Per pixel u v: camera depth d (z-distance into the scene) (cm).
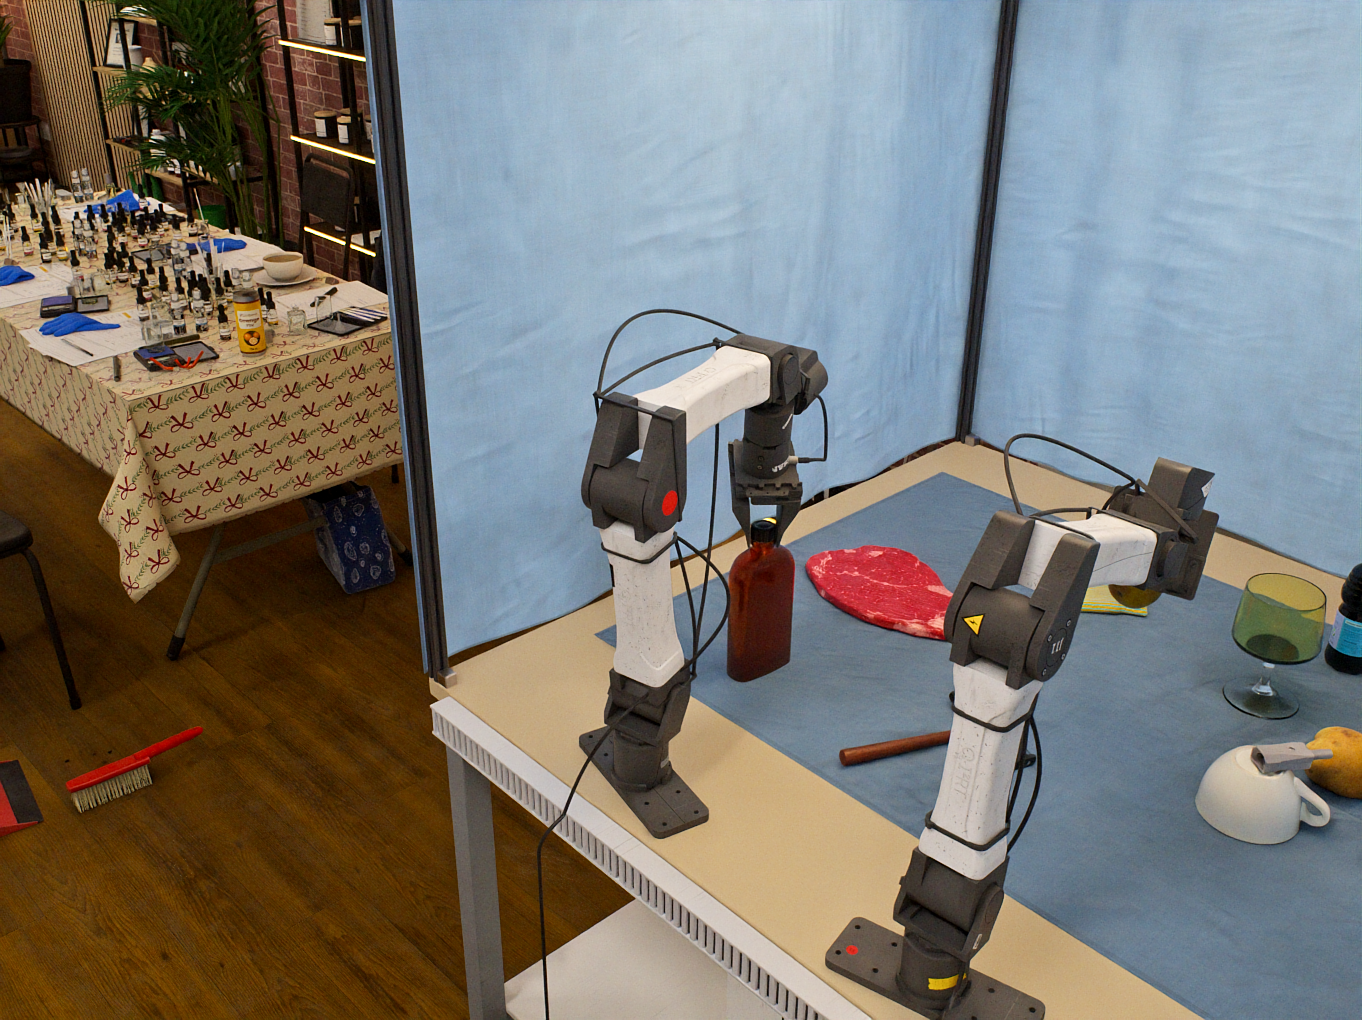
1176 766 154.8
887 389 220.8
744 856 140.6
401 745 289.5
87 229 363.6
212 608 340.6
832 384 212.6
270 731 293.7
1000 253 224.9
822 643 178.1
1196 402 205.4
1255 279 193.6
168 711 300.1
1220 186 192.6
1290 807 142.1
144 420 279.2
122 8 632.7
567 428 173.2
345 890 249.3
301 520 385.2
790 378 148.6
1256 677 171.6
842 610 185.9
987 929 118.9
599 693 167.3
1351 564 194.5
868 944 128.1
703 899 135.2
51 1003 224.5
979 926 117.1
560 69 154.4
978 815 114.7
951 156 214.2
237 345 304.9
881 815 146.6
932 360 229.7
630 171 168.1
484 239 155.7
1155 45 194.0
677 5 164.5
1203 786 147.1
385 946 236.7
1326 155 180.8
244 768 281.9
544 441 171.3
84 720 296.8
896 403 224.9
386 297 337.2
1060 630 109.1
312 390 305.0
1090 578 110.7
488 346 161.3
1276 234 189.3
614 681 146.5
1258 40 182.8
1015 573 114.0
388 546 347.2
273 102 554.7
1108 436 220.0
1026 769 154.1
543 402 169.0
